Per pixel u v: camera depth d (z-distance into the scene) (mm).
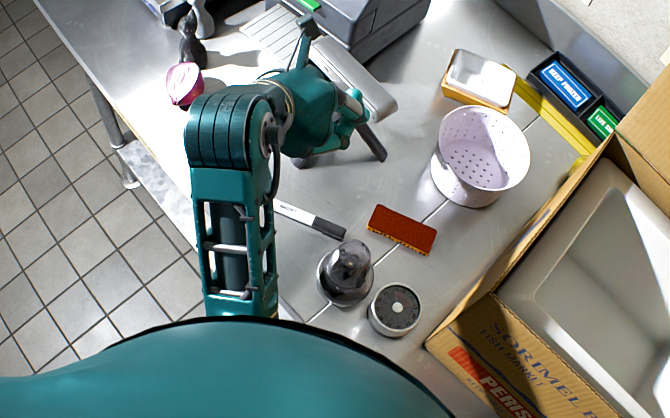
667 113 578
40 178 1753
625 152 653
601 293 789
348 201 847
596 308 777
